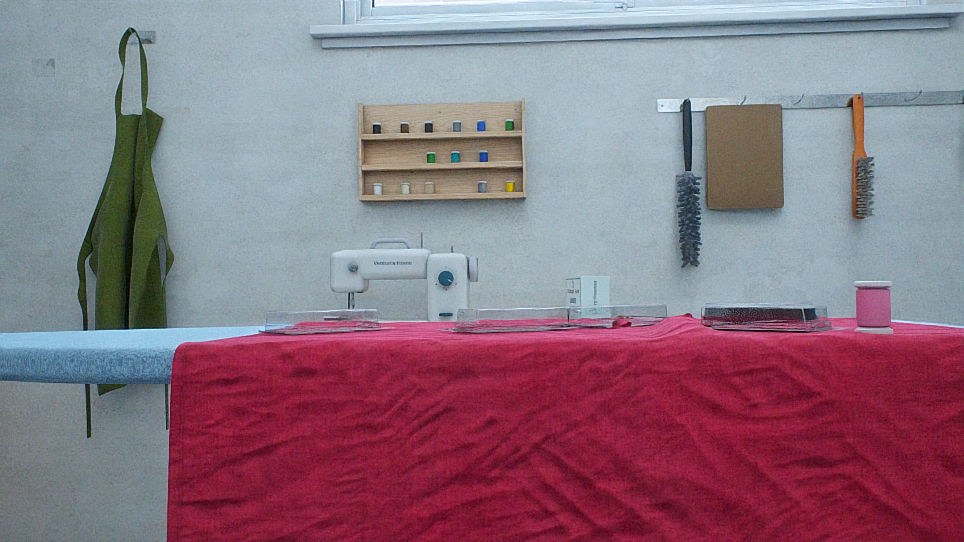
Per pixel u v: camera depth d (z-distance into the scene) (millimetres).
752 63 2654
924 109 2622
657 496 645
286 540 666
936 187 2616
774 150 2611
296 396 666
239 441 668
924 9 2579
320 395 665
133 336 850
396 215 2708
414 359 664
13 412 2766
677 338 661
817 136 2639
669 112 2666
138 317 2660
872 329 685
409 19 2758
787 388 645
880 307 684
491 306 2685
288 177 2730
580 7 2748
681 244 2656
